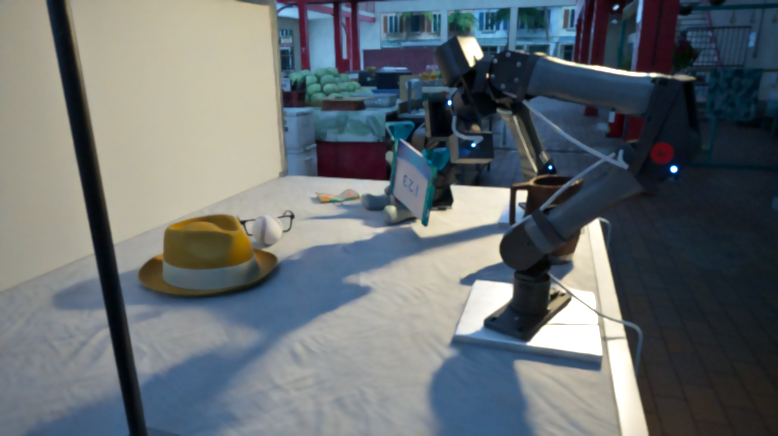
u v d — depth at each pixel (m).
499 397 0.675
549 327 0.818
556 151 7.683
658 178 0.669
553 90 0.729
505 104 1.262
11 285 1.023
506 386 0.698
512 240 0.826
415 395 0.681
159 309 0.927
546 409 0.651
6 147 0.992
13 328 0.865
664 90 0.626
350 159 4.677
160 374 0.733
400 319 0.882
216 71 1.579
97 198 0.486
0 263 0.999
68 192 1.128
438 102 0.912
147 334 0.841
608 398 0.671
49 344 0.814
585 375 0.720
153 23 1.321
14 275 1.027
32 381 0.720
